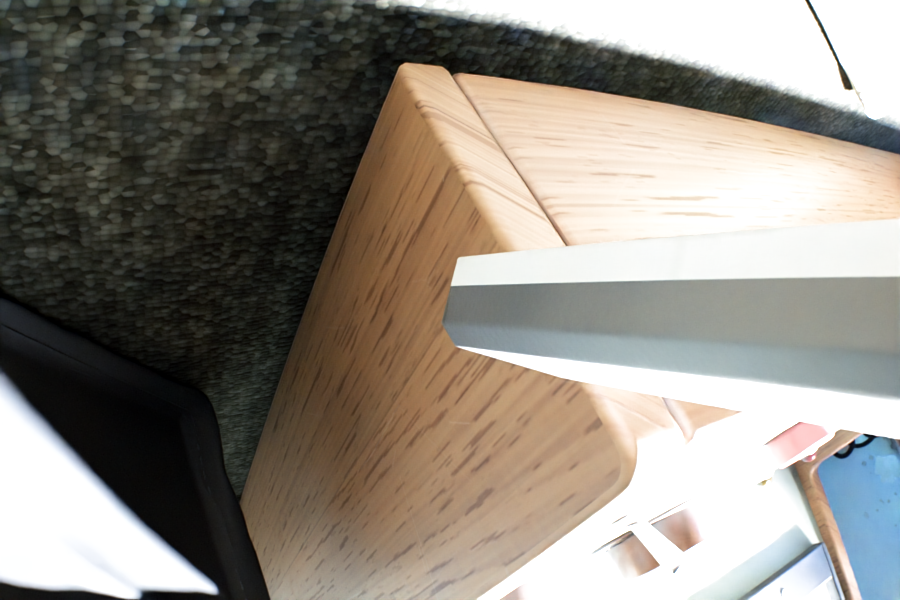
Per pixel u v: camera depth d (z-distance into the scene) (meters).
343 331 0.149
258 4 0.102
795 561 0.370
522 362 0.068
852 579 0.393
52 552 0.119
